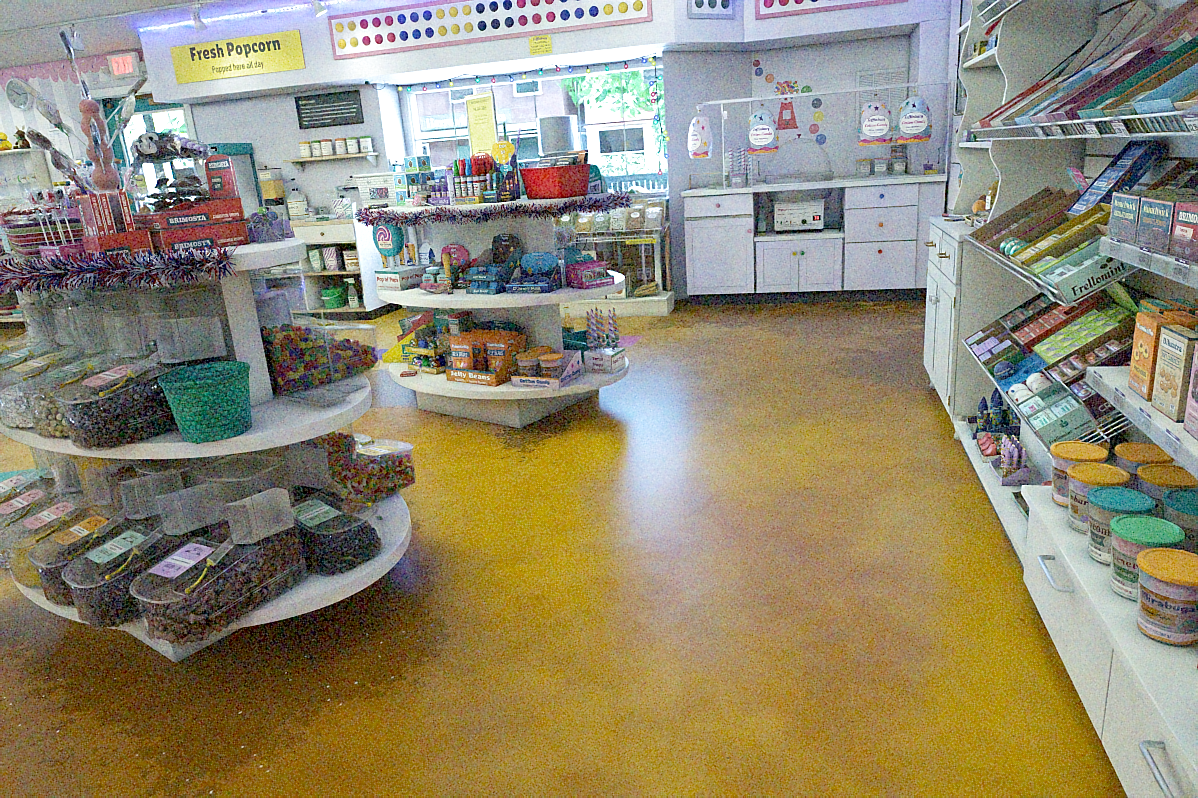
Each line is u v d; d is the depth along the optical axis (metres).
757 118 5.752
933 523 2.545
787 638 2.009
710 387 4.199
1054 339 2.500
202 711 1.898
